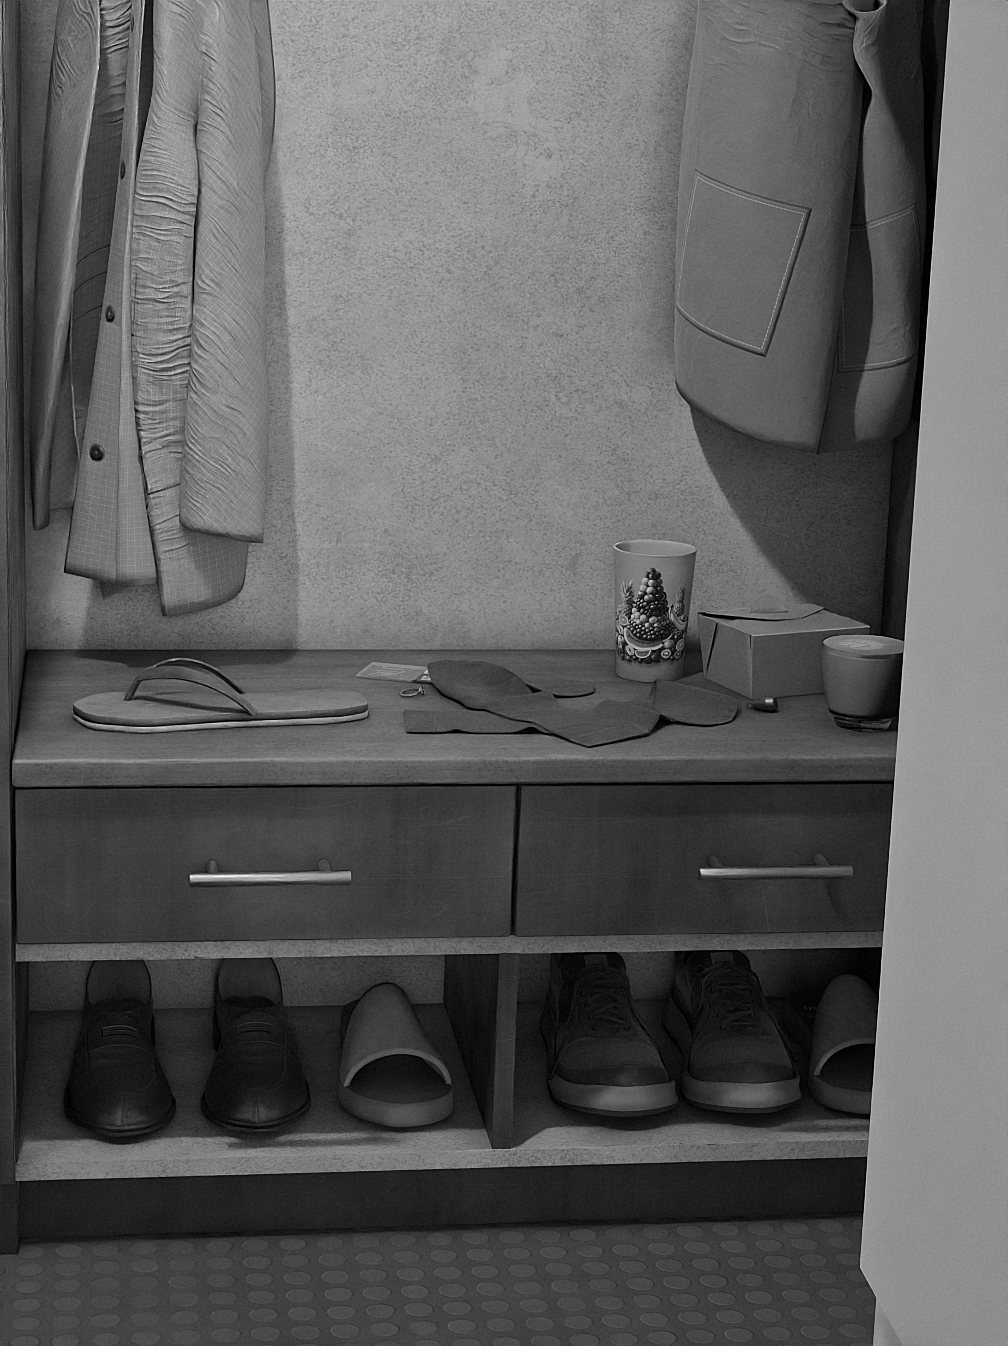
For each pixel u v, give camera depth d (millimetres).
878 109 2481
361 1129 2466
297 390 2611
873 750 2374
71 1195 2419
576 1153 2446
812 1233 2489
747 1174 2510
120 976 2677
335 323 2601
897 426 2611
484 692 2502
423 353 2620
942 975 768
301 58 2535
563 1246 2445
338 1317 2298
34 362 2508
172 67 2380
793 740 2398
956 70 758
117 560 2494
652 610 2566
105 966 2665
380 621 2679
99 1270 2367
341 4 2529
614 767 2328
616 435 2667
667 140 2603
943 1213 767
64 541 2614
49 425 2499
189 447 2471
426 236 2593
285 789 2303
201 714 2361
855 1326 2314
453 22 2547
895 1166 817
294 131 2551
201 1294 2330
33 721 2372
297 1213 2455
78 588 2628
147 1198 2430
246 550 2564
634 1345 2268
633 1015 2585
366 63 2545
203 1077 2572
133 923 2313
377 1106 2460
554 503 2675
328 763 2291
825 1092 2542
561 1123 2495
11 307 2260
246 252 2452
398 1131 2465
